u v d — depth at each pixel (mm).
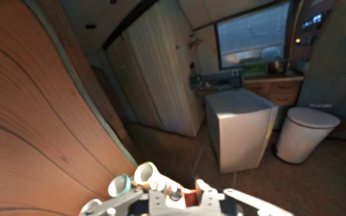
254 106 657
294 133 710
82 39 1179
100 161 317
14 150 159
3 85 149
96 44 1550
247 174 909
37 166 181
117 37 1389
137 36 1204
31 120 176
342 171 660
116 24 1192
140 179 336
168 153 1501
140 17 1035
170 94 1428
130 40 1303
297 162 773
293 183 679
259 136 708
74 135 256
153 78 1449
